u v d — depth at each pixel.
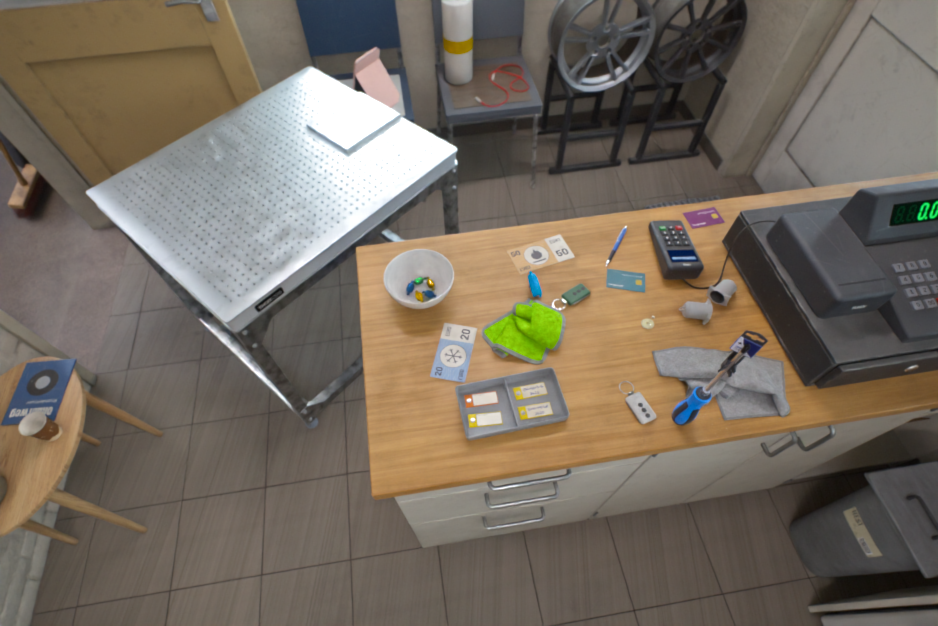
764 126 2.397
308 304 2.266
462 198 2.606
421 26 2.332
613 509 1.561
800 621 1.586
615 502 1.464
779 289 0.998
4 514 1.312
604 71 2.404
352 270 2.366
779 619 1.589
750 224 1.055
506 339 1.014
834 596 1.621
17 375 1.530
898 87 1.829
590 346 1.030
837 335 0.912
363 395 2.024
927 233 0.948
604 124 2.905
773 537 1.717
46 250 2.464
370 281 1.128
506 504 1.100
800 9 2.001
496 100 2.236
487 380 0.965
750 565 1.673
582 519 1.630
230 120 1.704
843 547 1.464
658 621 1.592
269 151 1.616
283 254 1.385
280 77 2.429
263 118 1.707
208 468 1.877
